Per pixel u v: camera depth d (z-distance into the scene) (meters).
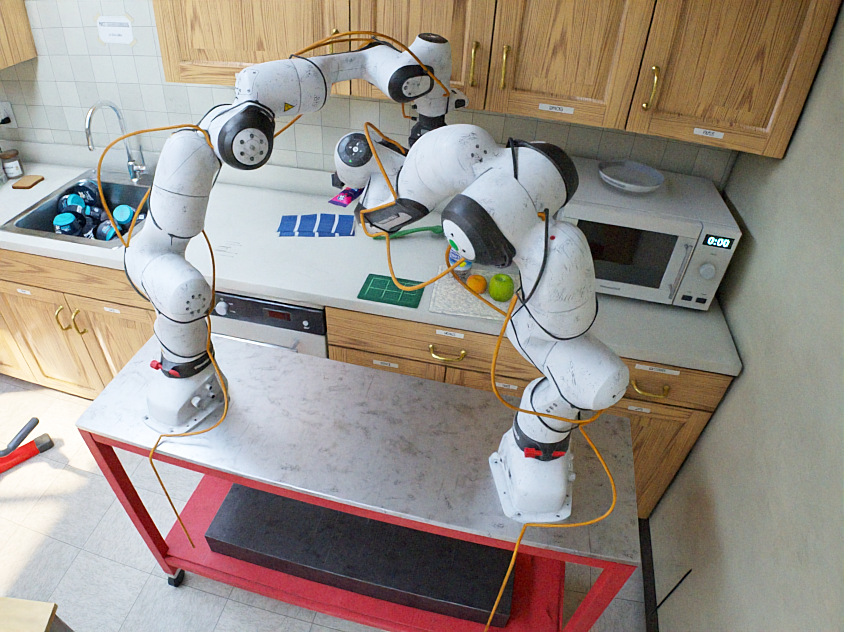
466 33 1.298
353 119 1.826
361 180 1.108
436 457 1.156
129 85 1.903
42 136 2.125
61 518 1.836
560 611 1.513
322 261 1.663
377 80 1.150
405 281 1.596
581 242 0.714
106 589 1.649
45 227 1.925
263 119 0.949
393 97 1.139
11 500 1.865
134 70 1.861
